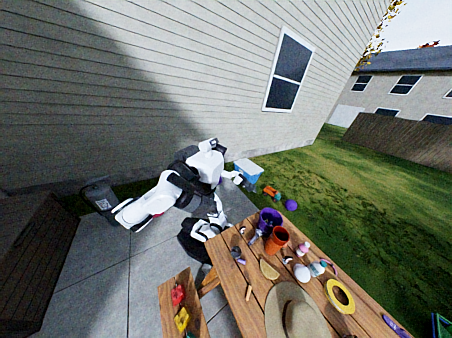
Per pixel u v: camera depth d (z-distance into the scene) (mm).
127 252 1377
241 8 1779
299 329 543
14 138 1329
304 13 2323
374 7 3278
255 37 2089
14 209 1073
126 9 1275
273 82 2756
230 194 2376
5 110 1212
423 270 1657
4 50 1062
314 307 683
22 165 1461
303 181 3123
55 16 1100
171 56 1653
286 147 4854
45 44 1144
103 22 1242
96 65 1363
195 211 485
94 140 1683
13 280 844
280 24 2195
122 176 2132
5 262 830
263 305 667
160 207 369
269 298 690
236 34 1915
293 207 2103
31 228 994
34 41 1110
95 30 1243
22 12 1019
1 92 1154
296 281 783
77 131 1552
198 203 445
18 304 836
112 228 1567
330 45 3147
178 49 1652
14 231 938
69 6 1110
